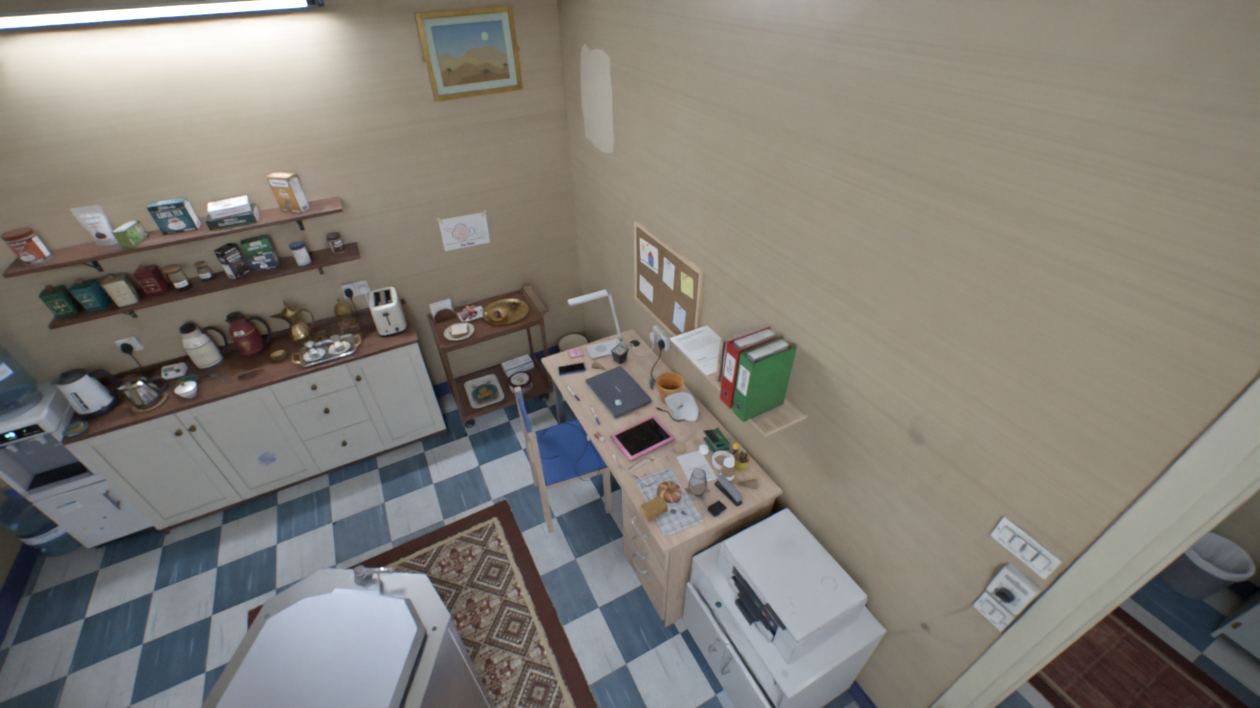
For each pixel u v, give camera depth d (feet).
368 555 9.561
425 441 11.729
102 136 7.590
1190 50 2.740
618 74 8.172
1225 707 7.302
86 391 8.402
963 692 5.547
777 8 5.044
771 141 5.657
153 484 9.322
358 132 9.031
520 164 10.643
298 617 5.311
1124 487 3.637
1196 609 8.365
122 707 7.738
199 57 7.599
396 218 10.112
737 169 6.306
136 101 7.551
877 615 6.516
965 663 5.453
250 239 8.978
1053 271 3.622
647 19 7.025
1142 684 7.559
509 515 10.121
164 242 8.100
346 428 10.487
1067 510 4.034
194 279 9.022
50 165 7.509
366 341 10.038
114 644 8.455
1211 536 8.436
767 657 6.146
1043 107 3.386
